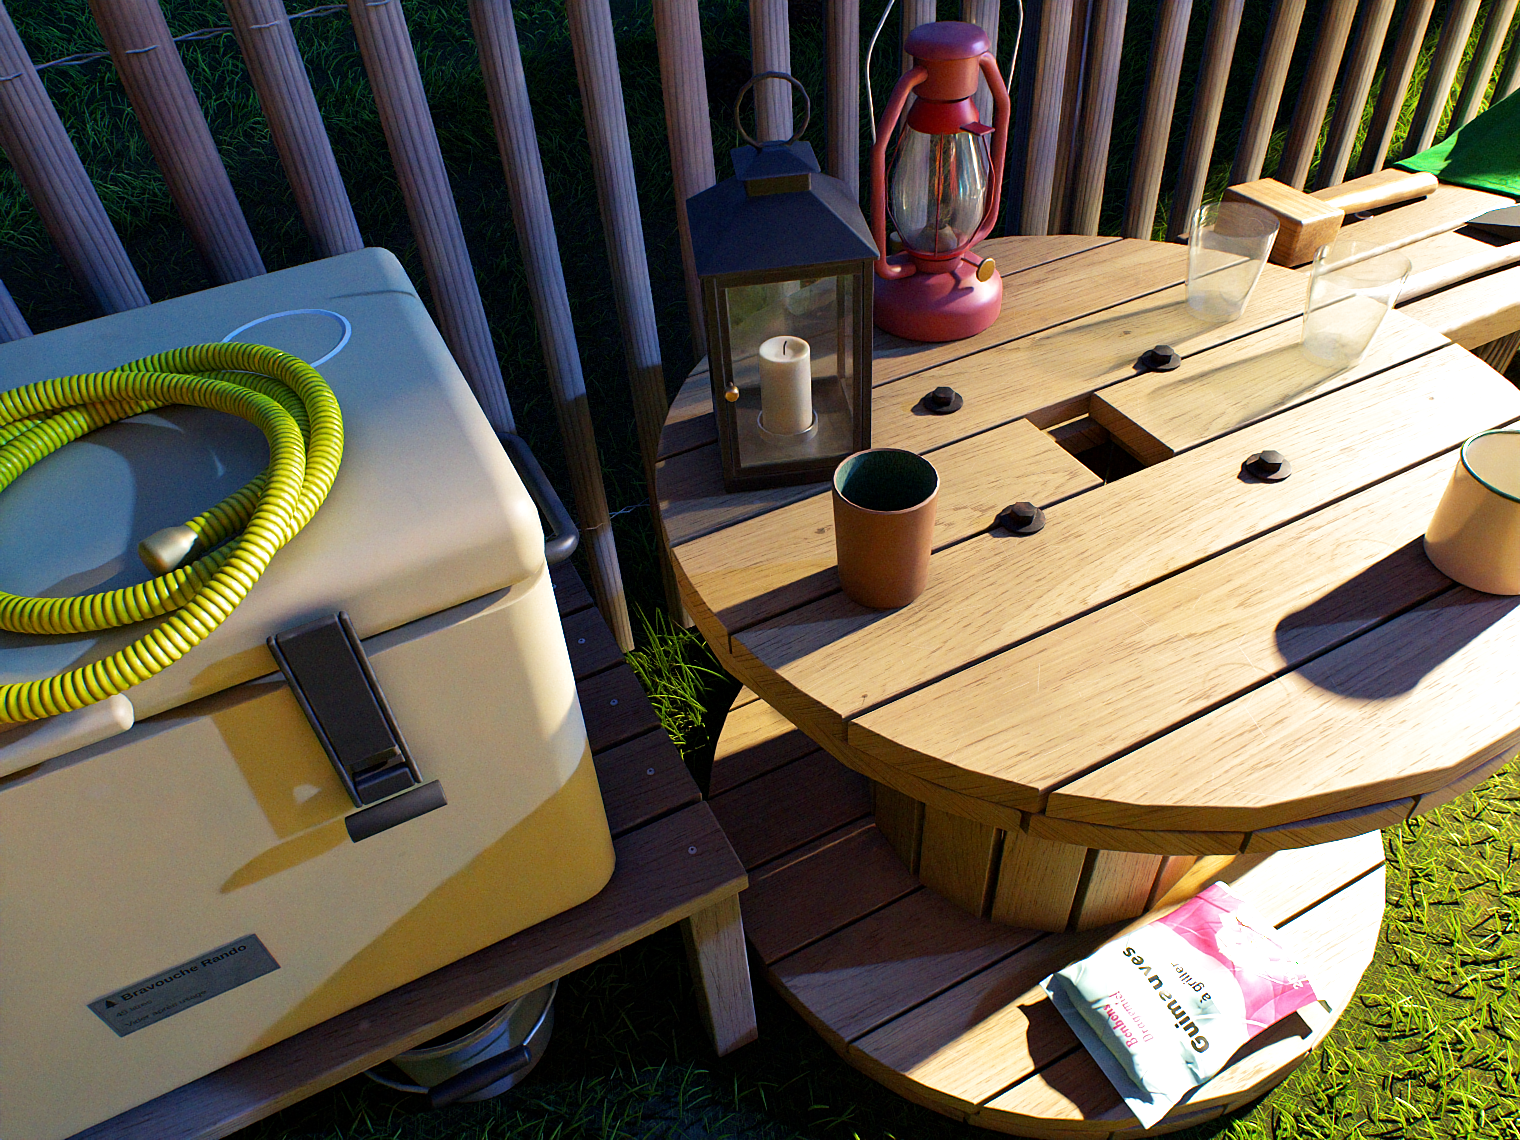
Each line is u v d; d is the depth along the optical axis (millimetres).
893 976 1022
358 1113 1003
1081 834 631
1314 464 815
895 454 711
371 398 643
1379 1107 953
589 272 2216
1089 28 1182
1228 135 2581
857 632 713
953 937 1048
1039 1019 983
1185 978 954
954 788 643
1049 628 710
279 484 527
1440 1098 955
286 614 532
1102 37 1162
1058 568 747
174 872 600
